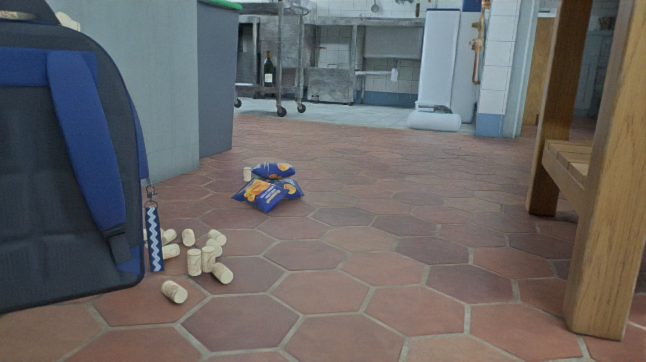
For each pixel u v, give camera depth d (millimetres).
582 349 681
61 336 646
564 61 1234
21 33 621
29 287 696
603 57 4890
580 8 1198
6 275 676
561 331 724
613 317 694
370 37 4841
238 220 1163
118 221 711
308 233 1097
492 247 1071
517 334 709
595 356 663
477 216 1298
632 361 655
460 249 1045
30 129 654
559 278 922
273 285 831
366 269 914
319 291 815
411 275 898
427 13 3667
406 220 1231
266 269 892
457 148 2492
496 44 2919
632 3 608
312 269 903
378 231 1136
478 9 3561
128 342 640
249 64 5428
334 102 5488
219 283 825
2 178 649
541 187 1319
